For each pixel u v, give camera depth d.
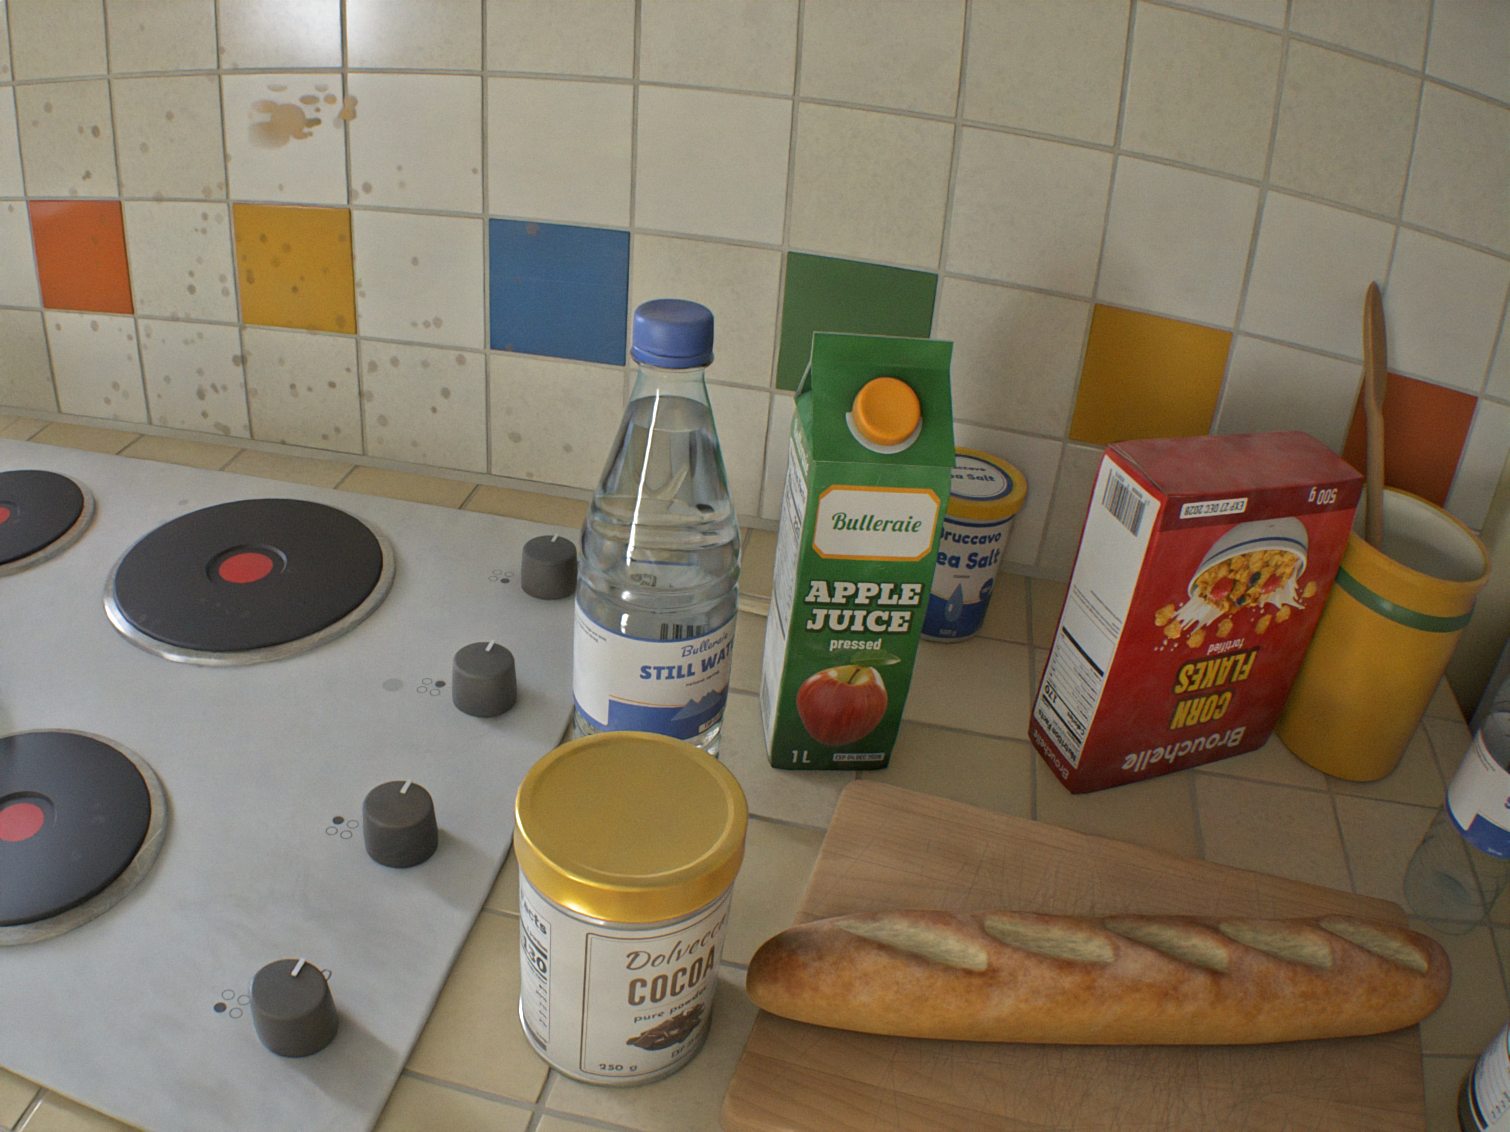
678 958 0.430
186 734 0.649
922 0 0.631
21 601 0.754
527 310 0.820
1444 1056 0.436
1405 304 0.614
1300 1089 0.417
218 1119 0.445
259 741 0.646
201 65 0.787
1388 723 0.579
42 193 0.883
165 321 0.914
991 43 0.631
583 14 0.698
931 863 0.552
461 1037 0.494
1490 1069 0.384
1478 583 0.523
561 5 0.698
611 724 0.534
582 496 0.882
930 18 0.635
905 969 0.451
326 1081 0.465
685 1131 0.453
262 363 0.908
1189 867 0.539
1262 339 0.667
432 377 0.870
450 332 0.847
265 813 0.599
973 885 0.539
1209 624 0.564
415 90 0.756
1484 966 0.477
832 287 0.746
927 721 0.673
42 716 0.657
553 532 0.831
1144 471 0.532
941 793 0.623
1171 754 0.616
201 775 0.621
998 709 0.681
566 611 0.753
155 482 0.890
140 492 0.877
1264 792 0.610
